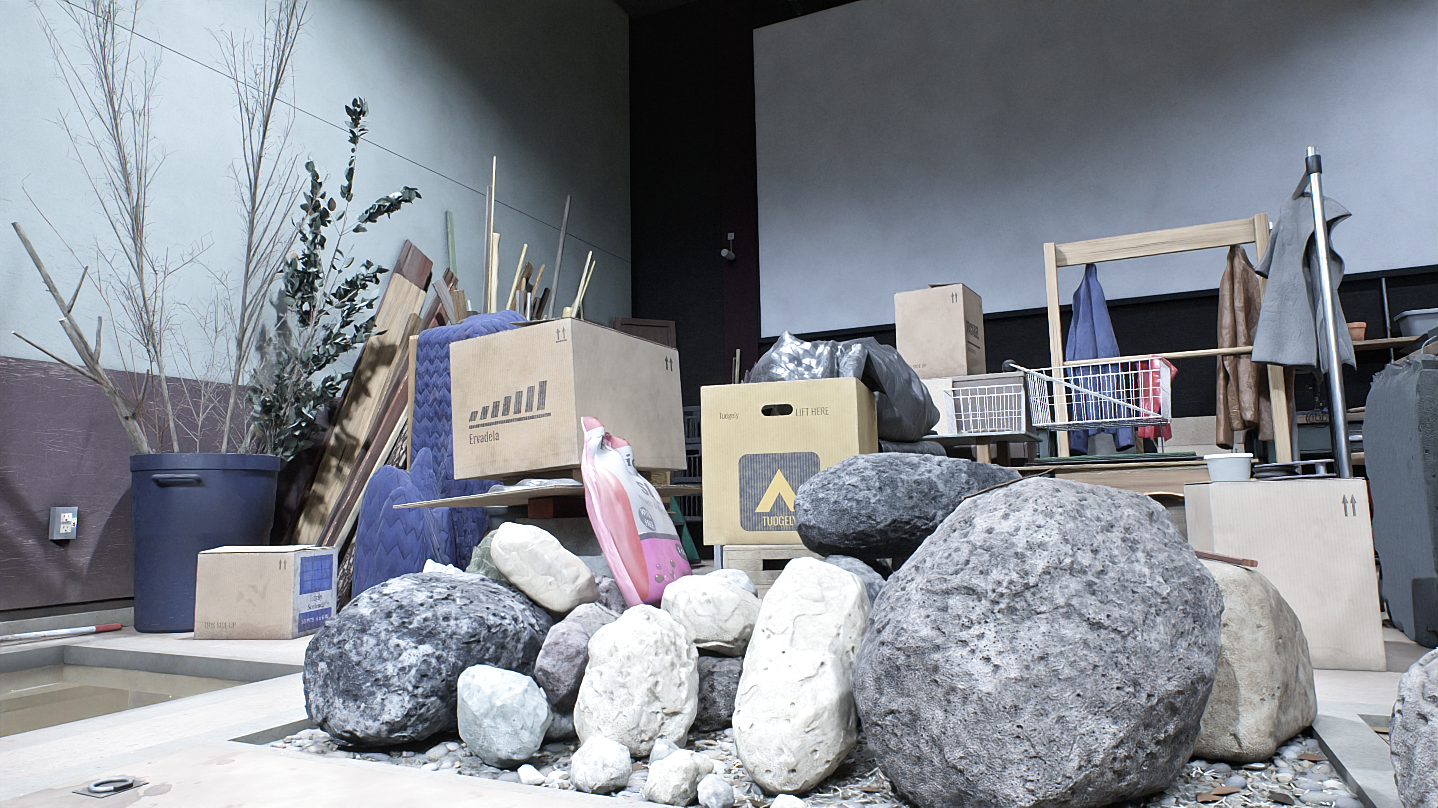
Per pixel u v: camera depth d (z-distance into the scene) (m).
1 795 1.311
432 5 5.042
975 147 5.878
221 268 3.731
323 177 4.252
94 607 3.180
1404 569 2.375
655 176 7.000
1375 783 1.230
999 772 1.065
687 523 6.571
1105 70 5.566
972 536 1.234
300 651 2.599
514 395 2.879
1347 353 3.031
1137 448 5.156
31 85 3.114
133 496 3.141
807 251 6.333
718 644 1.696
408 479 2.938
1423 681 0.964
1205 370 5.183
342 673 1.542
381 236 4.565
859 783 1.351
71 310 3.182
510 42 5.693
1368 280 4.879
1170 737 1.142
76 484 3.145
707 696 1.641
